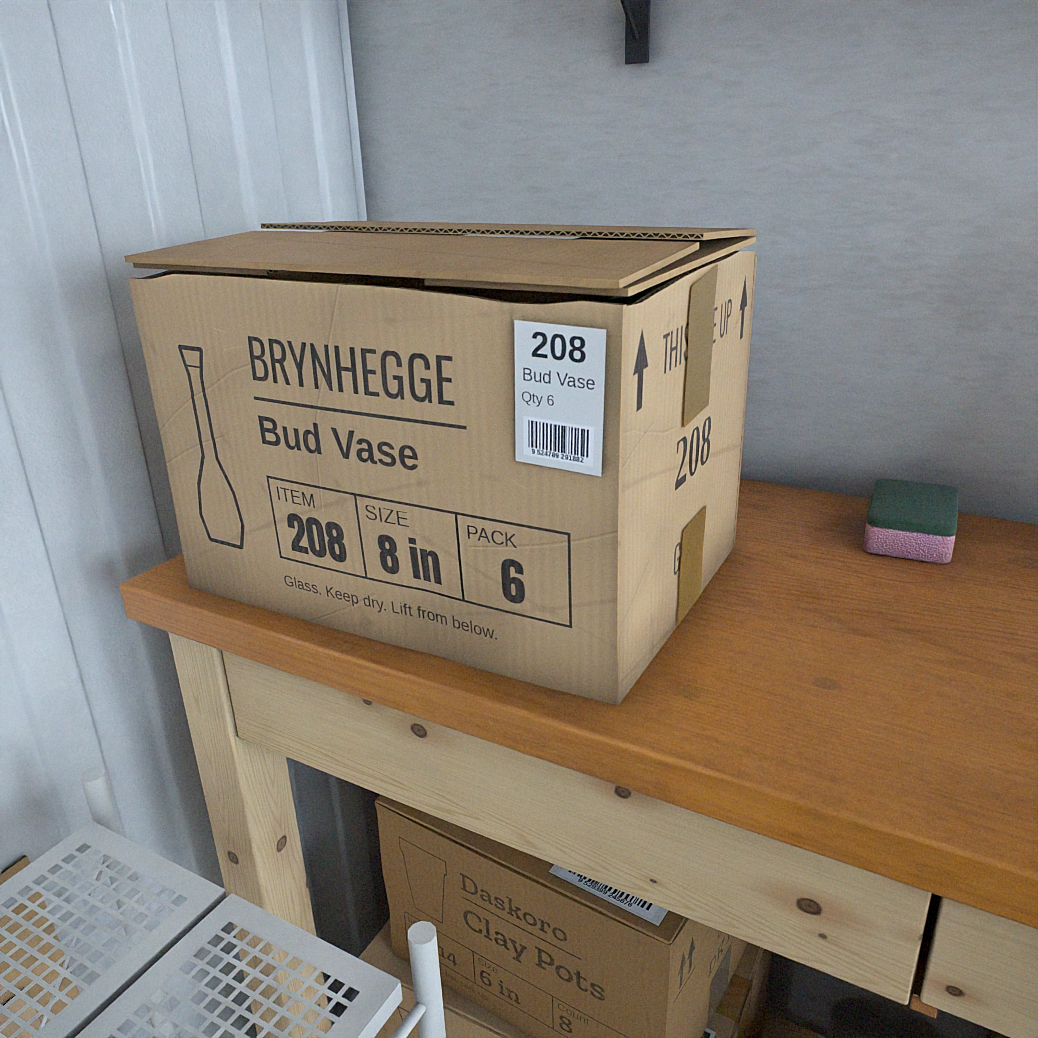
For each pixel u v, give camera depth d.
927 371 0.763
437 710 0.564
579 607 0.512
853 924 0.493
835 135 0.732
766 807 0.463
